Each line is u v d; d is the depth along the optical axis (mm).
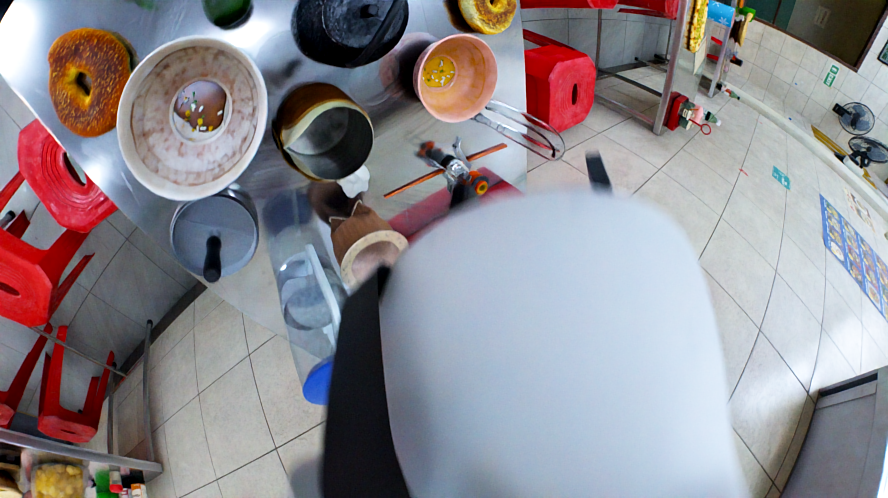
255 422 551
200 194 185
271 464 485
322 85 226
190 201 208
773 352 383
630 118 1034
